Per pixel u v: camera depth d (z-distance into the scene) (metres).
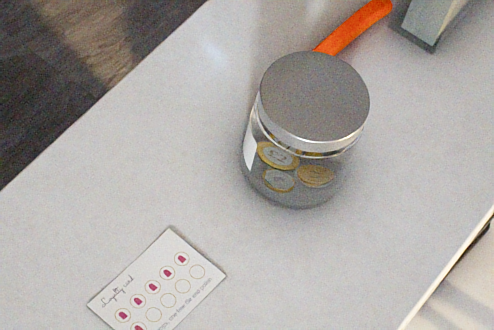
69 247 0.867
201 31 0.985
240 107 0.951
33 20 2.361
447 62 1.003
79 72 2.312
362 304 0.875
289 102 0.845
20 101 2.260
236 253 0.883
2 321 0.831
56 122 2.246
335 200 0.918
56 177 0.896
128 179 0.903
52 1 2.392
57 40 2.344
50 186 0.891
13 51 2.317
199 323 0.850
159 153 0.919
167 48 0.971
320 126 0.838
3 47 2.319
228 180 0.914
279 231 0.897
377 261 0.895
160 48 0.970
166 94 0.948
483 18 1.033
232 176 0.917
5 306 0.837
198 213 0.896
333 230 0.904
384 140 0.953
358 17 0.992
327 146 0.836
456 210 0.928
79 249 0.867
